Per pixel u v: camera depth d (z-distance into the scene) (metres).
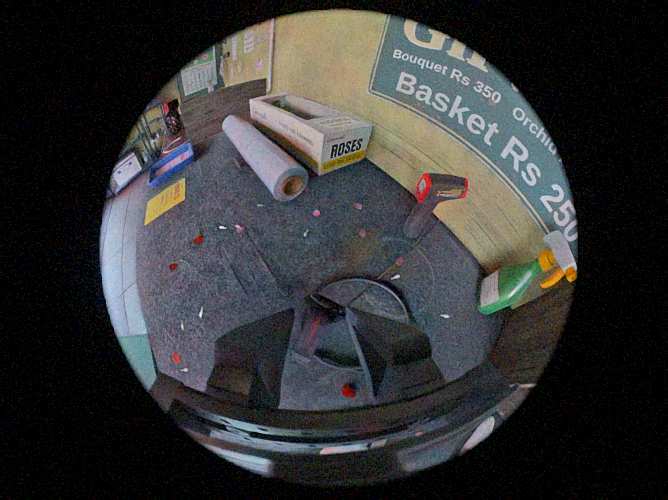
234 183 0.355
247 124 0.378
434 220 0.385
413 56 0.186
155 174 0.344
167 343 0.172
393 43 0.185
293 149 0.409
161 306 0.198
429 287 0.297
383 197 0.392
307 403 0.182
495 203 0.260
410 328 0.079
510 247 0.265
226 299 0.236
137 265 0.214
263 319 0.097
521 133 0.139
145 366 0.160
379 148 0.423
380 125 0.376
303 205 0.346
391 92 0.283
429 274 0.310
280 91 0.561
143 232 0.252
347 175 0.412
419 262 0.320
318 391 0.194
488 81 0.127
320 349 0.226
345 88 0.366
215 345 0.057
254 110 0.447
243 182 0.359
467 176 0.285
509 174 0.199
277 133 0.423
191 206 0.308
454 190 0.229
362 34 0.208
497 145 0.190
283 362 0.096
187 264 0.247
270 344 0.078
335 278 0.282
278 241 0.299
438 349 0.241
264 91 0.566
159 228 0.267
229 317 0.224
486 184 0.259
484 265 0.342
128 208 1.091
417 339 0.068
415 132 0.321
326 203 0.357
